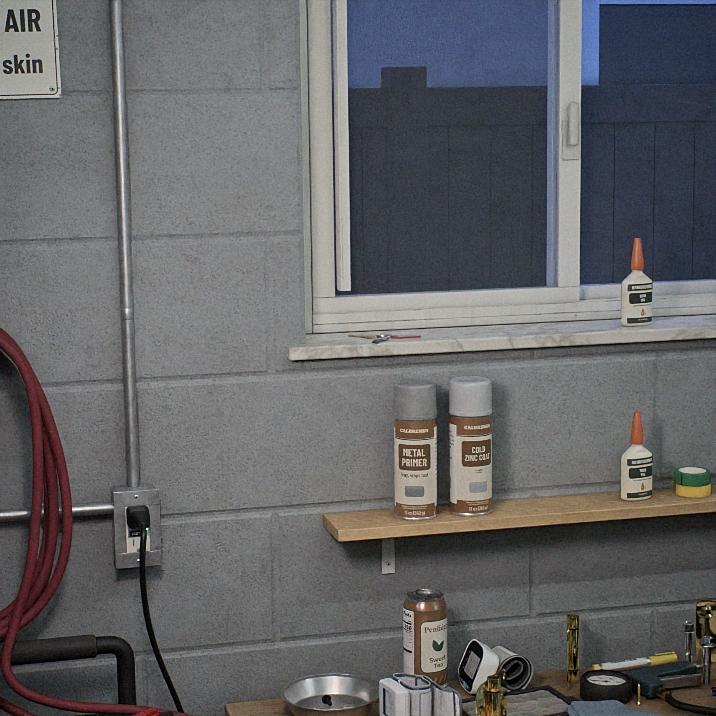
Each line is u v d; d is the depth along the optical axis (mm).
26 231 2350
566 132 2631
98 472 2426
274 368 2469
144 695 2497
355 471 2523
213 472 2469
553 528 2618
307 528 2517
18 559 2417
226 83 2387
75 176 2355
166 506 2459
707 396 2648
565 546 2627
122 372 2413
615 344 2596
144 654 2488
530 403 2576
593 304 2683
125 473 2436
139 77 2356
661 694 2474
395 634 2581
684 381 2634
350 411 2507
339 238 2545
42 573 2348
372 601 2561
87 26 2328
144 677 2492
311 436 2497
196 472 2462
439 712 2358
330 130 2541
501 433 2572
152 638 2362
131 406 2402
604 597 2657
